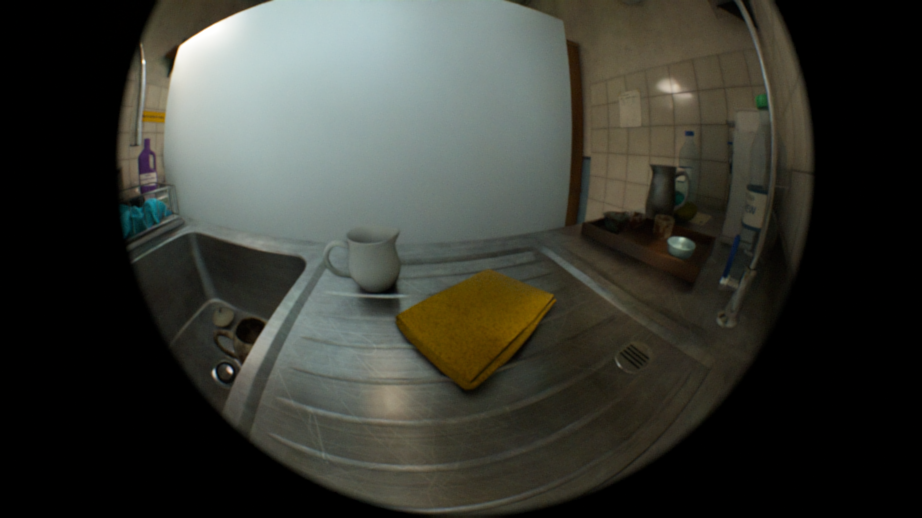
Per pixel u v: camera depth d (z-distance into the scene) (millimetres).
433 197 479
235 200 329
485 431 65
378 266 230
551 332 173
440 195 483
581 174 1328
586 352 132
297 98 372
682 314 117
